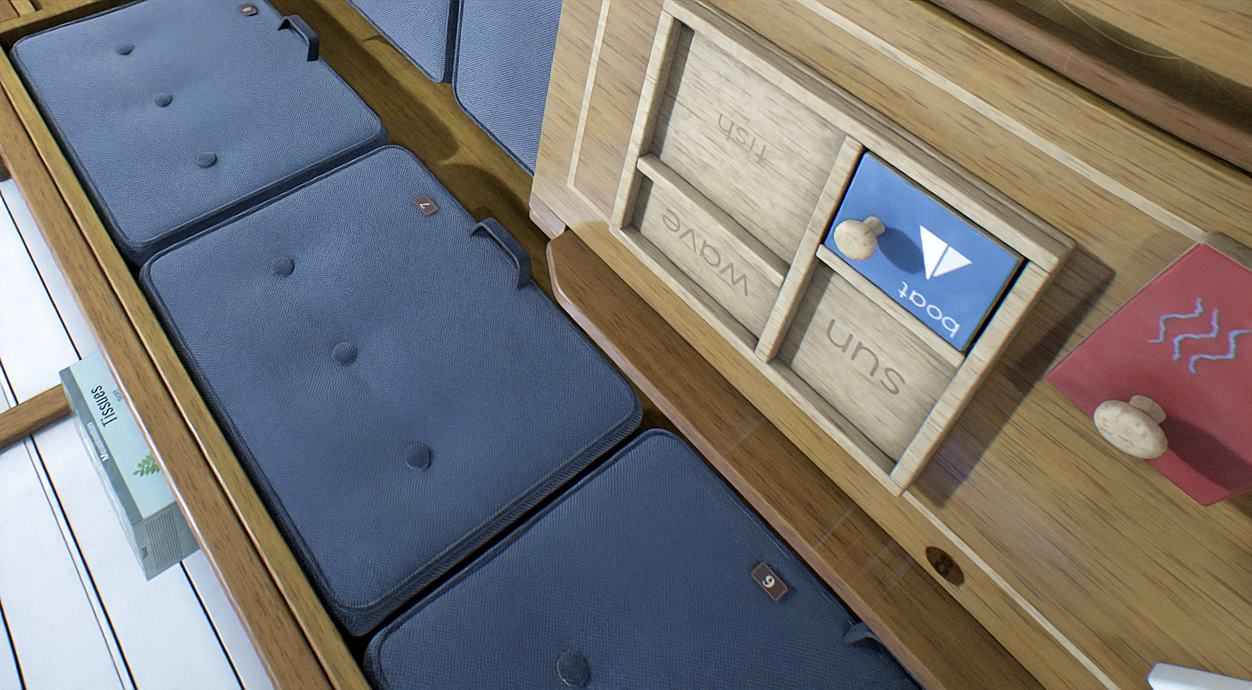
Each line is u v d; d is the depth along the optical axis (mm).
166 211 1166
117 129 1272
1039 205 364
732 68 463
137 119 1292
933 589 466
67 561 1128
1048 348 380
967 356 394
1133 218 338
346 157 1268
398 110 1429
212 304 1064
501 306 1079
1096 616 407
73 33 1430
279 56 1408
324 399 979
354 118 1312
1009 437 407
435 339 1039
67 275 1078
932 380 423
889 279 412
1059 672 432
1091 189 346
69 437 1251
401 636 809
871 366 450
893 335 434
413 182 1222
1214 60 304
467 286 1096
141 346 1011
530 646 812
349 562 855
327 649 792
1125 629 400
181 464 912
